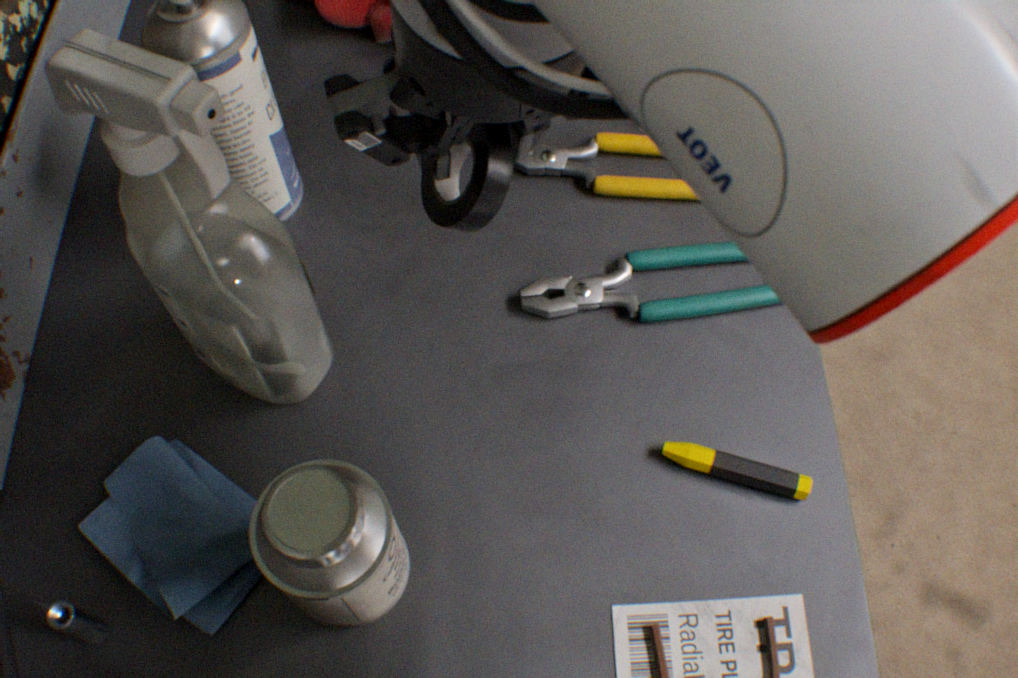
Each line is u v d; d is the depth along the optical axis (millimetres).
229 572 488
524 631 494
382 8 697
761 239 179
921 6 150
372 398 563
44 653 483
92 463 541
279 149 584
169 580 478
